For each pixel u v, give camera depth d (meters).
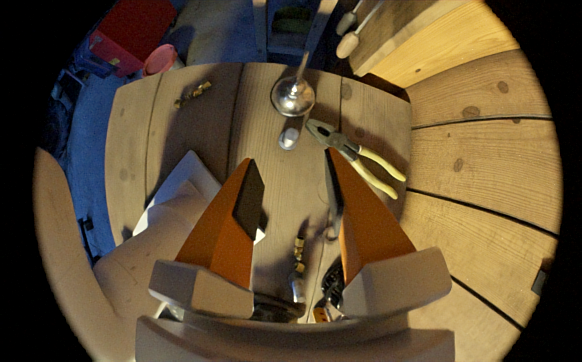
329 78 0.241
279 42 0.672
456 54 0.098
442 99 0.188
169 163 0.224
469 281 0.118
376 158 0.263
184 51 0.785
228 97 0.223
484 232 0.116
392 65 0.217
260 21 0.458
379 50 0.163
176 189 0.221
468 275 0.125
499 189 0.095
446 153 0.202
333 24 0.756
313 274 0.303
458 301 0.123
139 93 0.180
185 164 0.217
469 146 0.150
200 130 0.225
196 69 0.200
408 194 0.305
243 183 0.059
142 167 0.213
